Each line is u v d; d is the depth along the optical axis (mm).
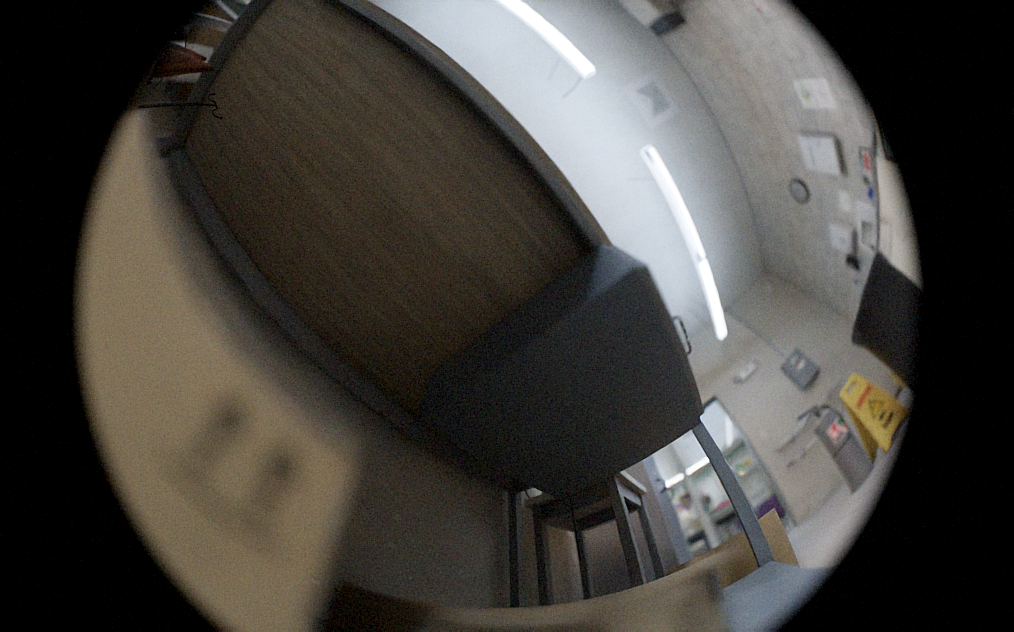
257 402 77
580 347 371
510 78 1994
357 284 546
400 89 364
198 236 392
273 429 77
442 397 432
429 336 605
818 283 1604
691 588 66
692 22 947
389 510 505
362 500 470
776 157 1405
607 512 889
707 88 1642
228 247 441
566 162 2408
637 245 2786
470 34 1718
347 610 141
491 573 543
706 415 4321
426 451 751
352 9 212
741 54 815
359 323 591
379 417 695
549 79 1986
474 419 440
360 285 547
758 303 2663
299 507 65
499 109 392
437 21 1603
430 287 550
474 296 560
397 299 563
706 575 90
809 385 1400
